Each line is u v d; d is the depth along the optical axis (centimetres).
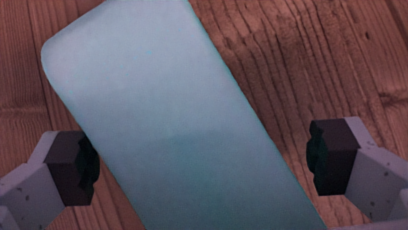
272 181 9.2
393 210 7.4
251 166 9.3
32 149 18.8
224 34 18.4
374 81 17.3
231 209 9.2
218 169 9.4
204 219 9.3
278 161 9.3
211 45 9.3
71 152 9.3
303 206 9.0
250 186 9.3
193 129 9.4
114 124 9.3
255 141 9.4
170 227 9.4
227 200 9.3
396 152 16.8
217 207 9.3
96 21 8.9
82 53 8.8
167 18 8.8
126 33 8.8
